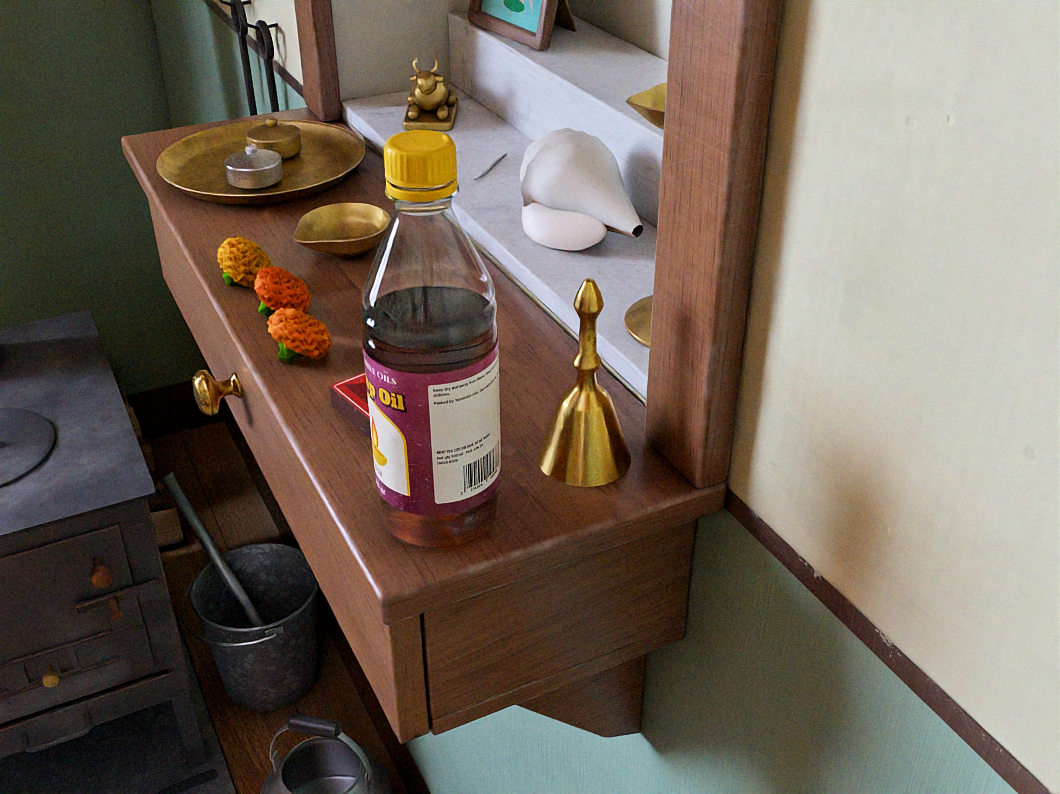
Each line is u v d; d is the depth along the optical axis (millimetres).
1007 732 462
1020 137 382
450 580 547
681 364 581
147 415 2328
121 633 1480
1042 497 414
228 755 1683
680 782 764
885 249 456
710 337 550
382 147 999
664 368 598
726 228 517
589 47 985
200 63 1664
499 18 1013
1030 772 455
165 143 1031
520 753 1080
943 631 482
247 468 2278
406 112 1029
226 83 1532
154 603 1489
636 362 679
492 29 1014
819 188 483
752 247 530
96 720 1530
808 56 468
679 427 599
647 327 697
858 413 497
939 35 403
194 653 1856
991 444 430
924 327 447
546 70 932
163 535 2061
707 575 658
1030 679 442
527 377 695
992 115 391
